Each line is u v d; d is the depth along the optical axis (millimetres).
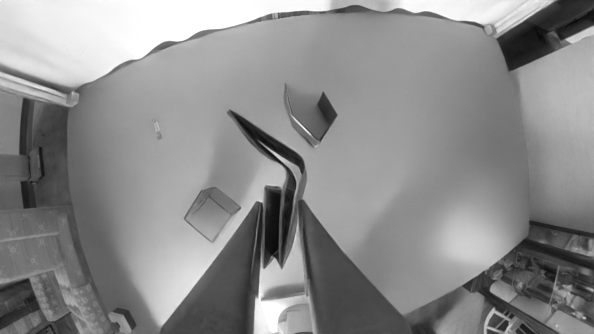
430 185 466
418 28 487
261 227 123
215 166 440
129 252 413
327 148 455
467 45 499
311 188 449
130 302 401
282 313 406
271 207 135
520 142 499
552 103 587
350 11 1224
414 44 483
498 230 477
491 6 398
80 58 305
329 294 73
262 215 132
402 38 481
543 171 716
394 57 476
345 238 448
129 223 418
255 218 119
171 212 428
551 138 635
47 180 1007
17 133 881
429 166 468
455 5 432
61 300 562
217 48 452
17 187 844
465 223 469
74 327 694
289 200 154
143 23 343
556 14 1008
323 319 63
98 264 399
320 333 59
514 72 816
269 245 128
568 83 452
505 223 480
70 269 492
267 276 434
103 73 418
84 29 243
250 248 97
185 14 371
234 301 68
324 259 90
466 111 484
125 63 1116
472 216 471
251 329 66
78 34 243
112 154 422
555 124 592
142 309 403
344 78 465
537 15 1172
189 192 433
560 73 485
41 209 423
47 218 445
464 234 467
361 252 449
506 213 482
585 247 347
